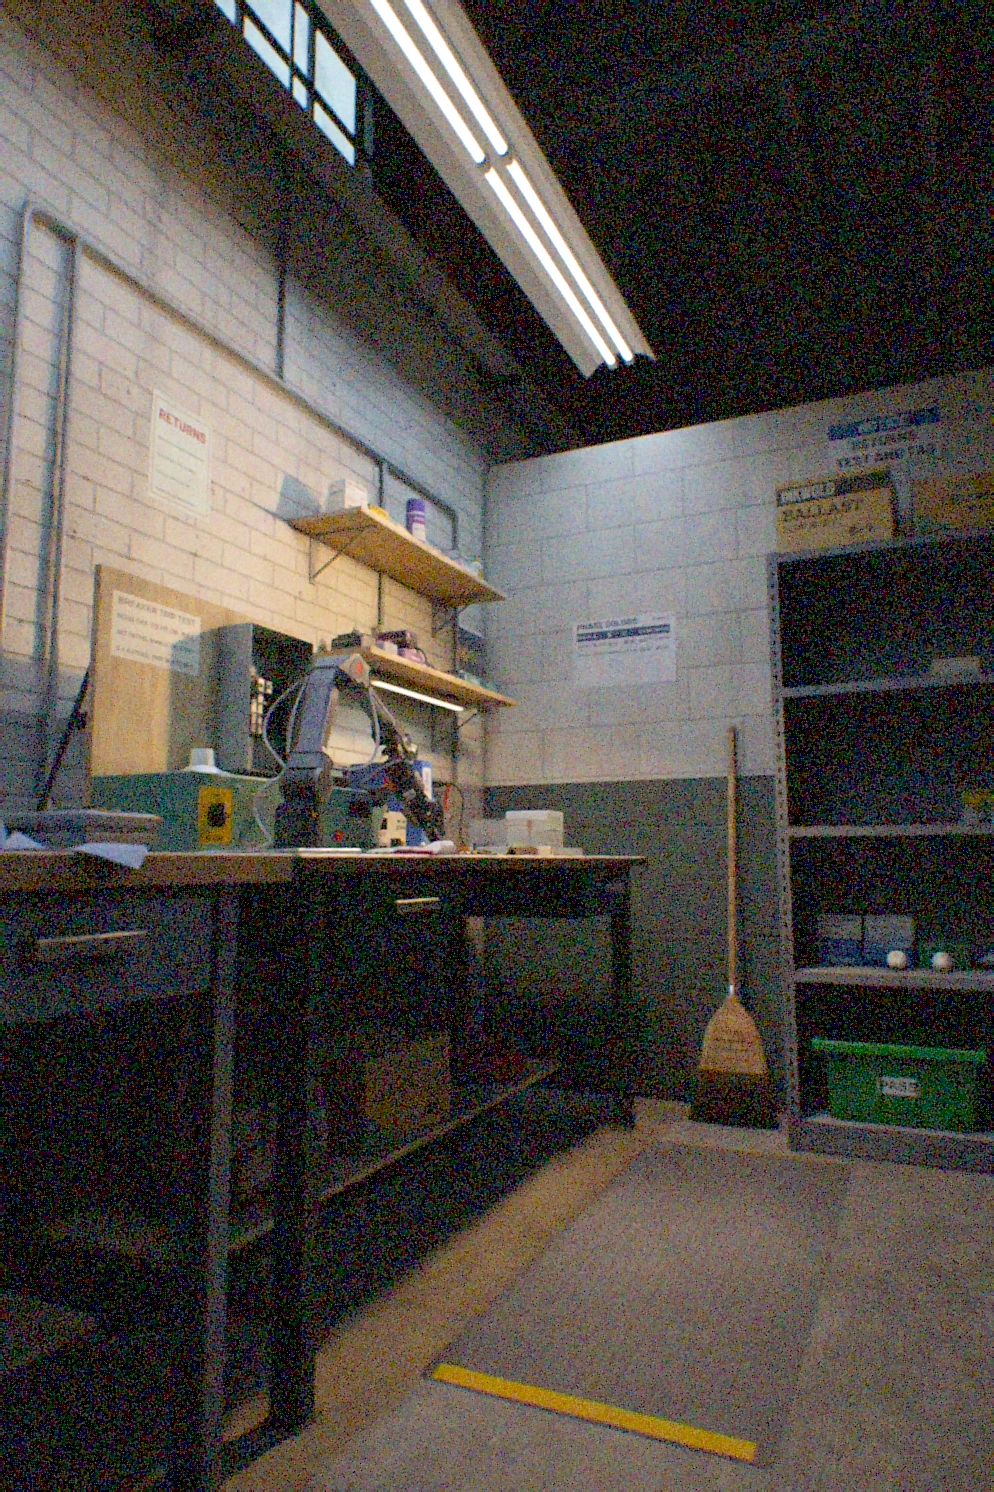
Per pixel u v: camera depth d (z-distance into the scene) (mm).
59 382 2052
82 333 2117
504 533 3989
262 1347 1702
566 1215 2330
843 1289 1924
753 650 3484
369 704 2022
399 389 3431
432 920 1904
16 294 1947
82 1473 1353
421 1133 2355
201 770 1761
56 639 1979
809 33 3679
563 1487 1319
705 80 3899
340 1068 2220
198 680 2016
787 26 3651
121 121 2259
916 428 3322
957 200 5464
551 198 2857
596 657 3748
